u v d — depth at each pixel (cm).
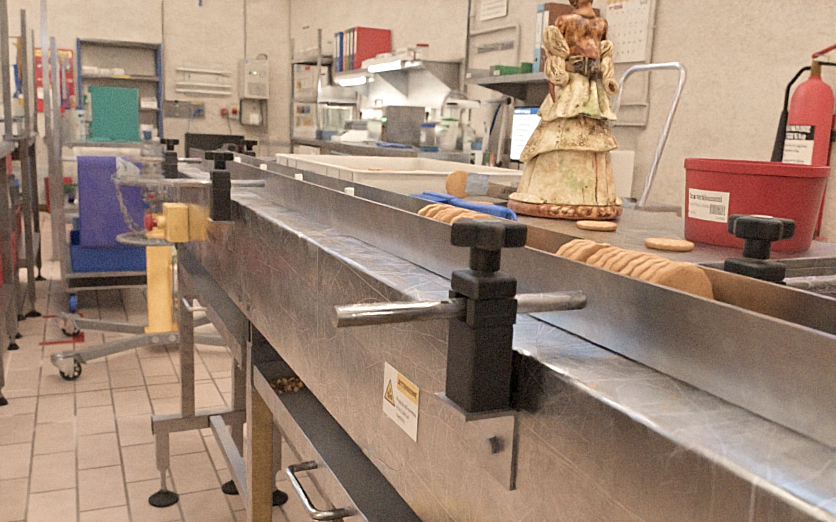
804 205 86.0
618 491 35.3
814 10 251.9
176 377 299.0
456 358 43.1
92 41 735.2
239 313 153.2
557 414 39.5
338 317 38.7
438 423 53.0
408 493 58.5
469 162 425.5
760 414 34.1
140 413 261.4
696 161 90.2
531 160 114.6
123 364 311.9
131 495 204.6
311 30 775.2
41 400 268.8
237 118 843.4
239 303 117.4
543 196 111.2
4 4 296.3
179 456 229.6
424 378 54.8
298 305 85.8
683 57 308.5
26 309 391.0
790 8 260.6
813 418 31.5
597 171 111.2
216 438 191.8
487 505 47.0
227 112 837.5
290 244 87.7
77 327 340.7
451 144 482.1
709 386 36.8
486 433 46.1
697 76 302.1
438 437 53.1
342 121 700.8
